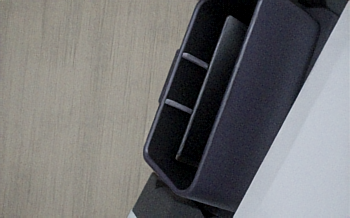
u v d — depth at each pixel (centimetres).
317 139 7.3
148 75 35.6
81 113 34.3
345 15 7.9
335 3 11.6
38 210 33.8
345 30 7.7
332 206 6.7
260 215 7.7
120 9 34.6
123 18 34.7
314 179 7.1
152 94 35.8
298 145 7.6
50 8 33.1
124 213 35.7
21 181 33.3
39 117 33.4
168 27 35.8
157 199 12.1
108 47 34.5
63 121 33.9
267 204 7.6
